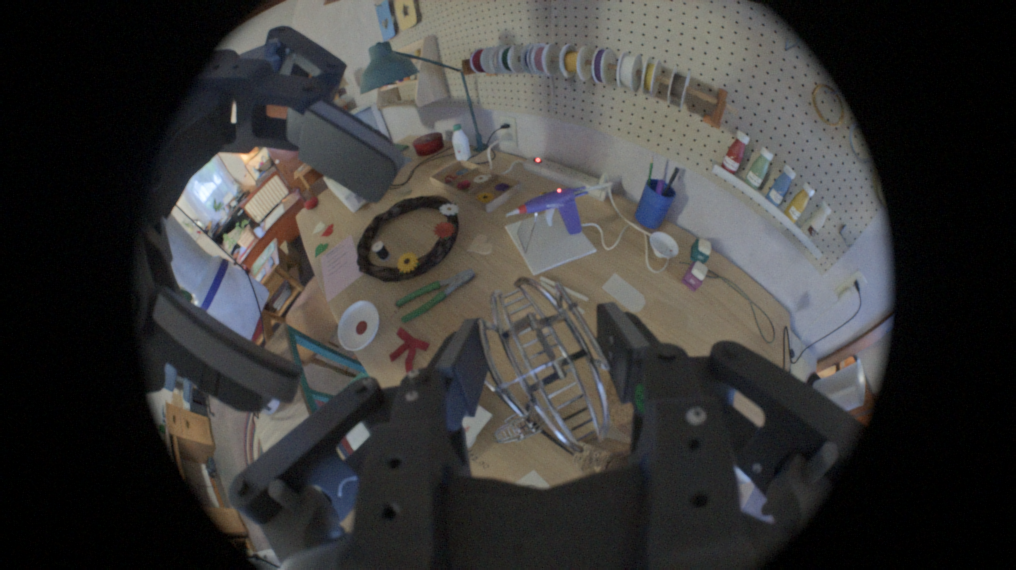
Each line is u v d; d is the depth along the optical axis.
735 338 0.334
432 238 0.532
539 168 0.616
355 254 0.534
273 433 0.320
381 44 0.235
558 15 0.250
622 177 0.548
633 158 0.482
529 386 0.081
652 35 0.193
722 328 0.351
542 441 0.297
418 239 0.535
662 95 0.293
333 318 0.788
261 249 1.381
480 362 0.084
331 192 0.776
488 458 0.286
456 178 0.623
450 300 0.438
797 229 0.190
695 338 0.352
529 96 0.496
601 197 0.552
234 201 1.702
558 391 0.099
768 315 0.341
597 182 0.557
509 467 0.277
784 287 0.329
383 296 0.455
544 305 0.419
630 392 0.057
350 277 0.493
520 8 0.264
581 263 0.462
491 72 0.411
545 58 0.304
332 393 1.025
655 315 0.386
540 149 0.658
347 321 0.413
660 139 0.376
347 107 1.158
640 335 0.060
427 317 0.422
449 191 0.617
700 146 0.318
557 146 0.610
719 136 0.268
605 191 0.537
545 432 0.300
